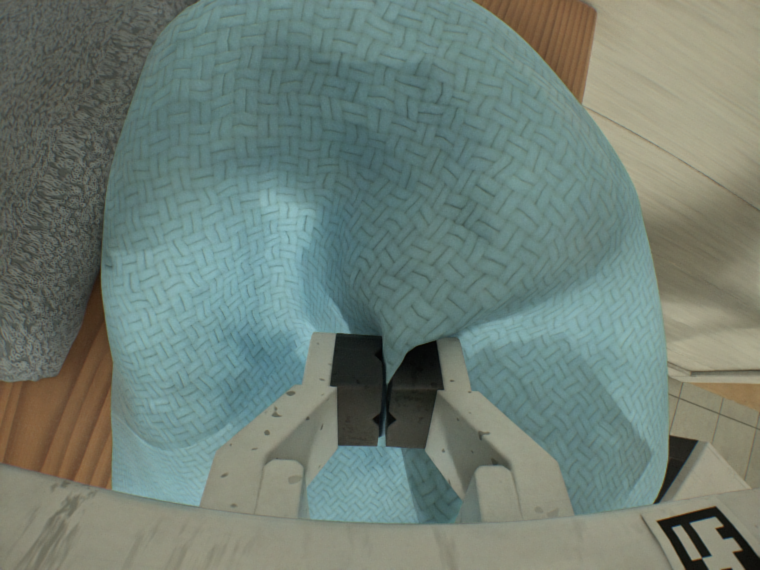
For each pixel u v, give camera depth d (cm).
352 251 9.5
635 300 9.9
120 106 17.3
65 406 18.7
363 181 10.0
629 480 10.0
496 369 9.9
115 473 16.6
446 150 8.6
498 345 9.8
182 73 8.3
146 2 17.8
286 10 8.0
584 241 8.0
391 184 9.5
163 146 8.9
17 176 15.5
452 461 7.7
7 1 17.1
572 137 8.0
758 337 65.9
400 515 16.5
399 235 8.9
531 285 7.8
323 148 9.8
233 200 10.0
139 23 17.6
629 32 27.2
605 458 9.6
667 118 33.3
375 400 7.8
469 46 8.1
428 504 8.7
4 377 16.7
